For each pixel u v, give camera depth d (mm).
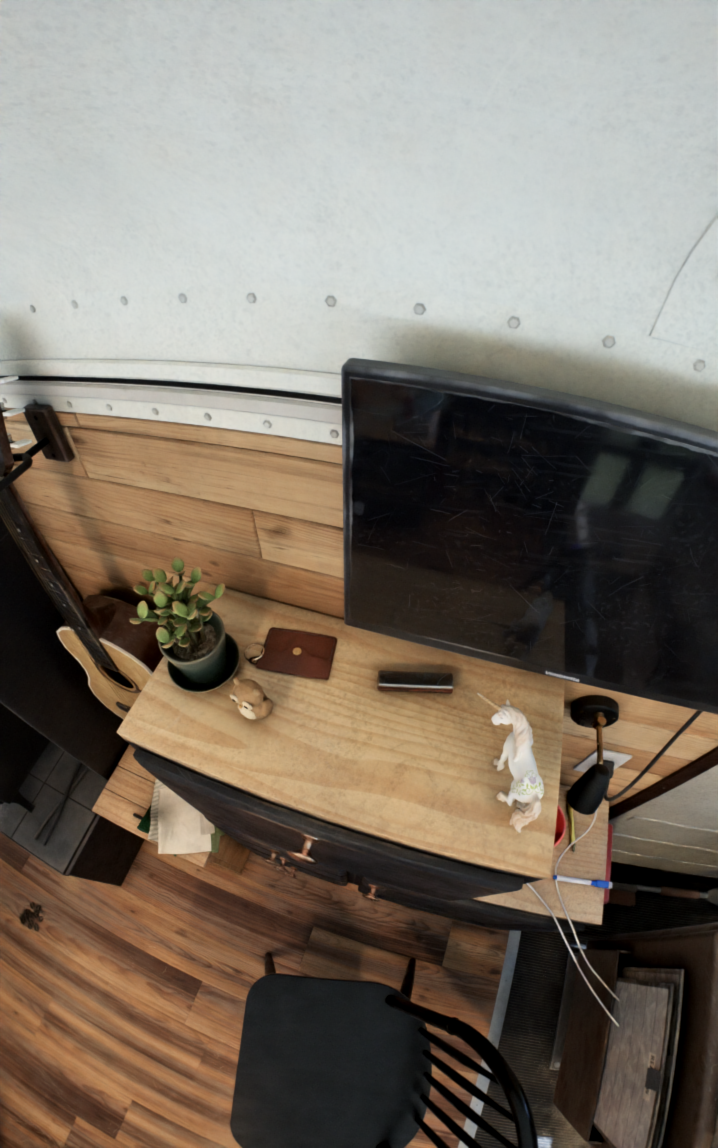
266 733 544
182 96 166
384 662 613
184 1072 924
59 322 424
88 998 1046
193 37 123
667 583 341
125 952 1162
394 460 352
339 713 562
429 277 296
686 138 130
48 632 875
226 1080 917
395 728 547
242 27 119
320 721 555
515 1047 960
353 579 479
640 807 859
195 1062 948
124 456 558
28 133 184
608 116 136
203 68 145
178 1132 794
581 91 127
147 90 159
